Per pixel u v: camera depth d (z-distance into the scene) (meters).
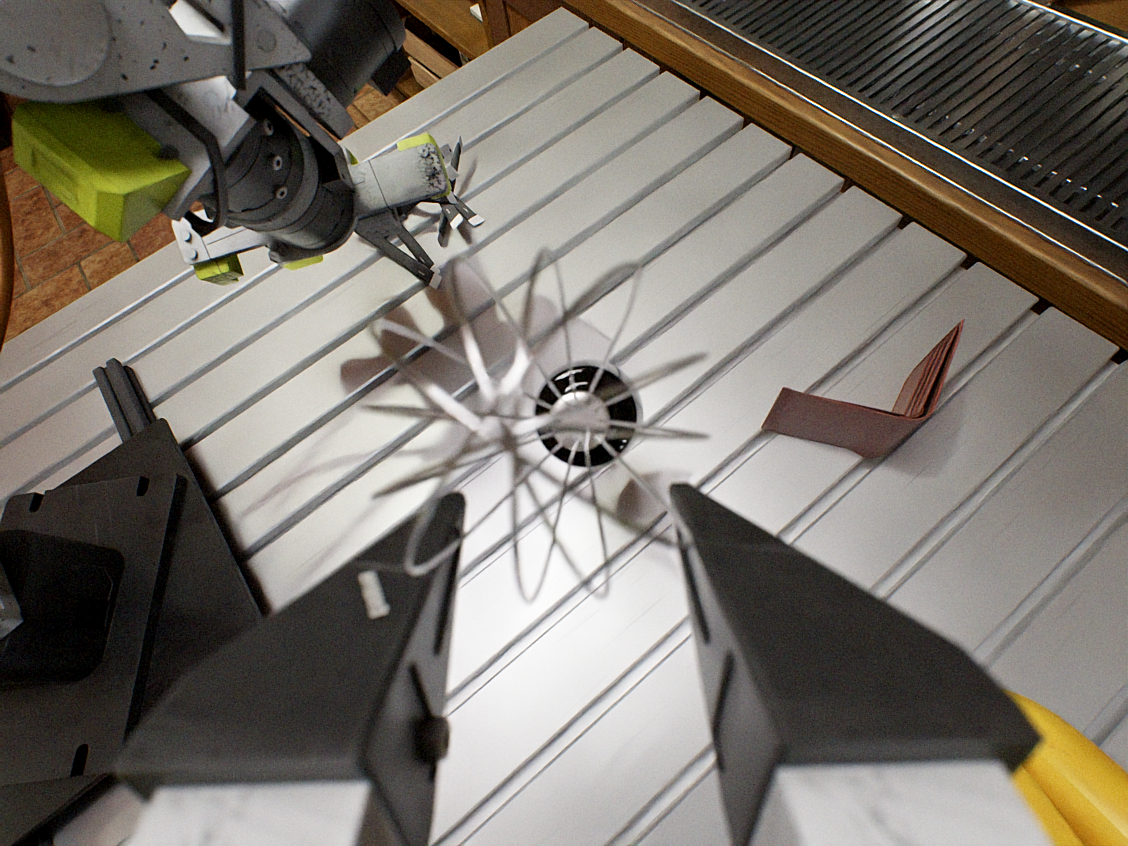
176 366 0.455
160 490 0.366
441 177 0.314
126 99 0.200
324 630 0.072
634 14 0.633
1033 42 0.504
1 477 0.430
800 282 0.415
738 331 0.404
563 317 0.055
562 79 0.550
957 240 0.483
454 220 0.456
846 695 0.057
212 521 0.363
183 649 0.328
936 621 0.309
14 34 0.148
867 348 0.398
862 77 0.523
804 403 0.321
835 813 0.051
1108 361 0.373
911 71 0.508
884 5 0.551
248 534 0.383
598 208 0.471
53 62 0.156
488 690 0.323
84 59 0.160
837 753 0.054
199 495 0.372
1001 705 0.055
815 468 0.354
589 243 0.456
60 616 0.302
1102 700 0.285
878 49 0.525
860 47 0.530
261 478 0.401
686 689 0.310
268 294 0.476
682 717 0.305
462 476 0.387
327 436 0.409
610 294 0.432
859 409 0.306
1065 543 0.318
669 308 0.420
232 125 0.201
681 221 0.454
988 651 0.311
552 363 0.412
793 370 0.385
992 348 0.387
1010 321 0.381
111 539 0.355
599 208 0.471
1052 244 0.438
